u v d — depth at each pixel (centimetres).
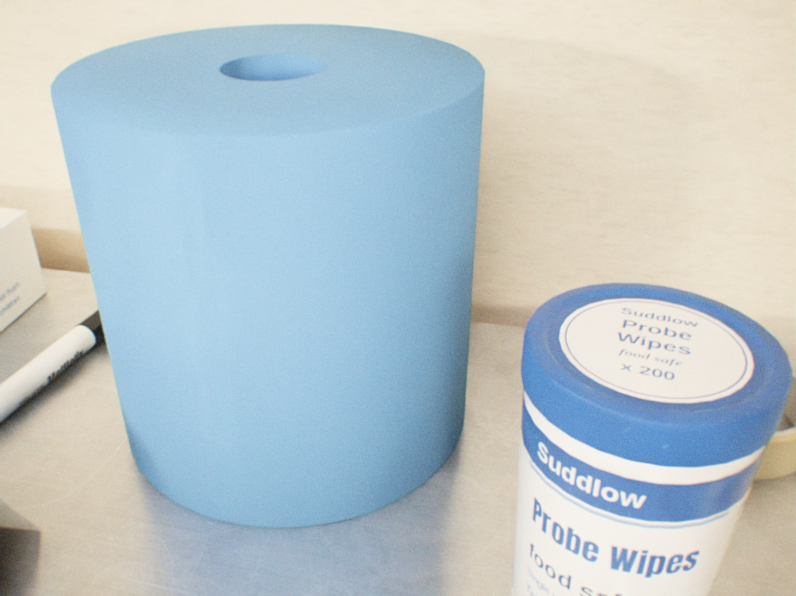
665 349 26.6
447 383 38.5
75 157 31.5
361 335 32.8
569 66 48.0
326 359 32.8
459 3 47.6
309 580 34.9
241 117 29.3
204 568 35.5
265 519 37.2
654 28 45.8
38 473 40.8
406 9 48.6
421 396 36.8
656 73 47.0
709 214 50.5
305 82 33.4
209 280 30.7
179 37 40.8
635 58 46.8
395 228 31.2
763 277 51.8
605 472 25.1
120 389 38.6
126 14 53.1
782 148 47.4
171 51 38.2
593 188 51.5
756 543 36.7
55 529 37.5
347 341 32.7
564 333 27.5
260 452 35.0
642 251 52.9
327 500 36.9
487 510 38.5
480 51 48.8
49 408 45.4
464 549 36.4
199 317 31.7
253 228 29.3
